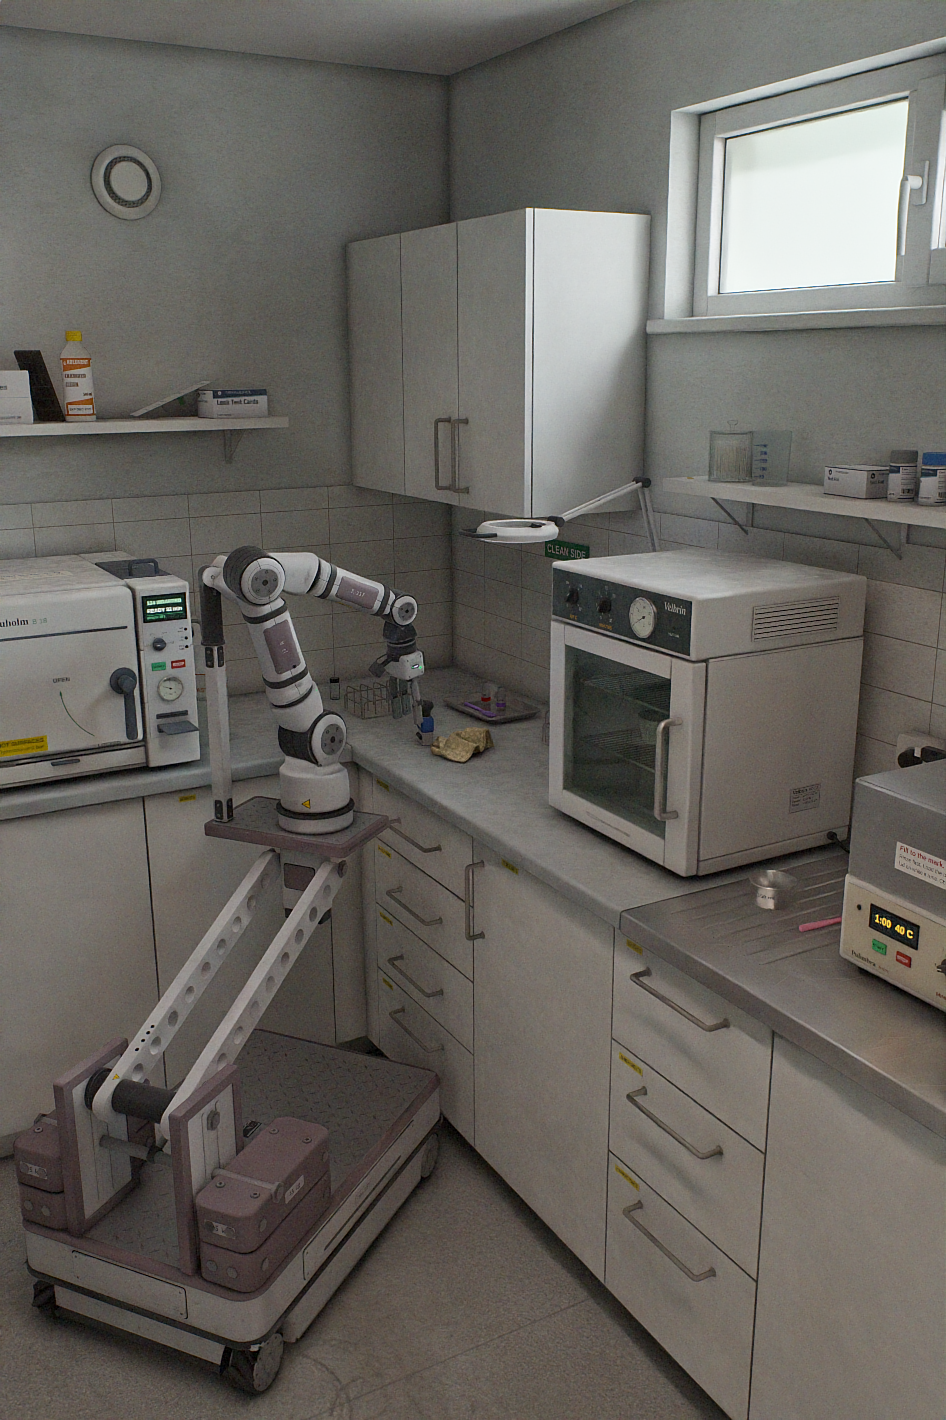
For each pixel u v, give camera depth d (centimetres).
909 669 230.0
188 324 324.0
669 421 280.9
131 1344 240.1
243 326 331.0
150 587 275.3
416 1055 303.1
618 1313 247.1
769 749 224.2
